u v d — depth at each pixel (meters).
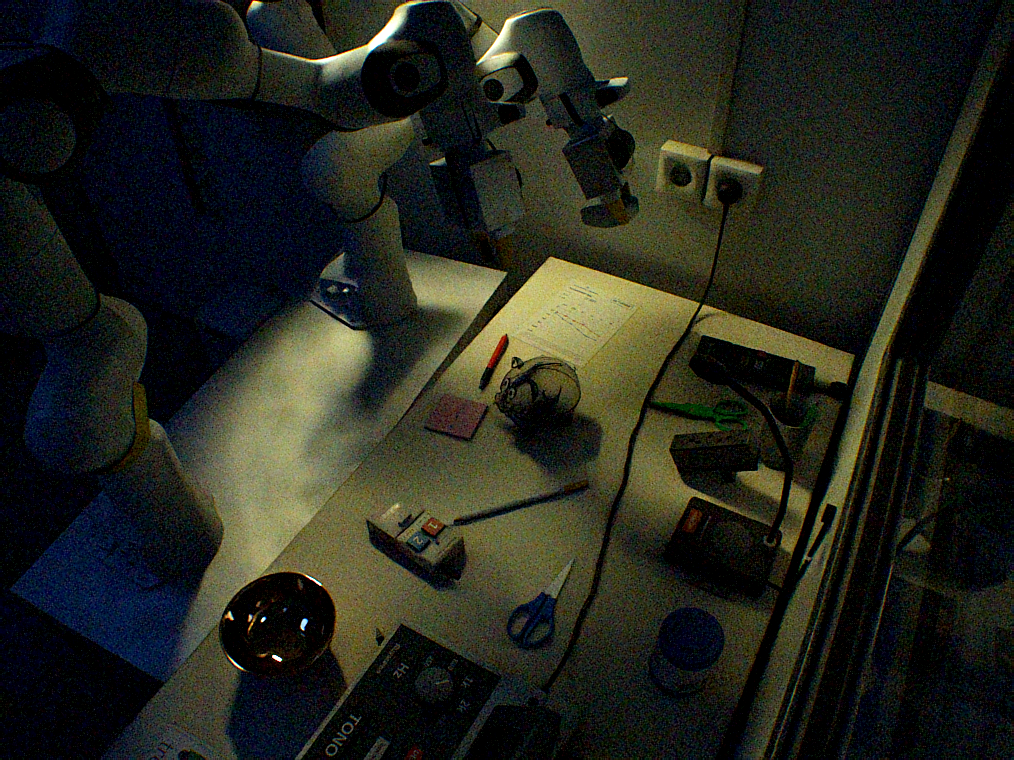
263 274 2.127
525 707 0.722
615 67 1.195
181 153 1.958
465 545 0.977
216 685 0.834
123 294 2.677
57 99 0.568
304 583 0.873
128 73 0.635
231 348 2.007
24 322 0.700
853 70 1.001
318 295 1.483
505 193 0.915
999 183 0.533
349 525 1.003
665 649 0.763
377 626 0.893
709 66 1.111
